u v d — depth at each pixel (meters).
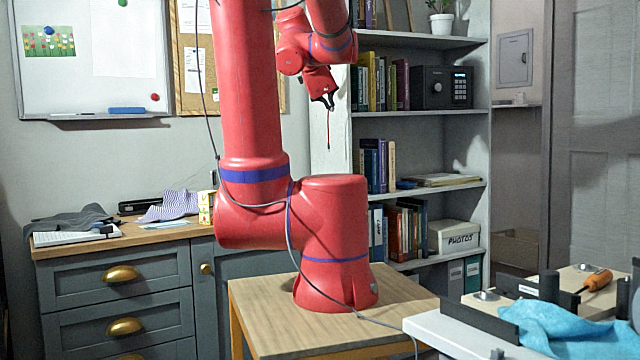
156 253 1.503
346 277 1.104
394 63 2.177
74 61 1.745
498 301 0.936
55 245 1.390
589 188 2.919
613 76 2.741
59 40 1.716
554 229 3.142
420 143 2.548
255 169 1.083
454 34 2.498
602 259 2.884
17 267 1.723
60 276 1.385
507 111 3.838
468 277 2.422
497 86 3.891
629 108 2.683
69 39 1.731
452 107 2.315
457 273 2.382
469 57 2.429
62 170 1.766
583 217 2.967
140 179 1.901
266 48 1.054
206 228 1.563
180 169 1.973
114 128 1.839
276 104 1.102
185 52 1.931
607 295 0.948
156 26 1.870
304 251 1.133
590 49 2.843
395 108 2.135
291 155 2.213
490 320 0.829
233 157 1.102
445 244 2.354
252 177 1.087
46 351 1.376
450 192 2.616
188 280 1.559
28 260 1.737
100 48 1.782
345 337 0.970
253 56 1.039
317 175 1.185
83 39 1.753
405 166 2.512
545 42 3.132
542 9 3.514
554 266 3.165
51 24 1.700
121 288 1.461
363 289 1.111
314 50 1.527
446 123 2.597
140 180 1.901
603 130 2.815
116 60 1.811
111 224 1.578
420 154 2.554
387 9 2.145
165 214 1.752
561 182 3.072
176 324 1.560
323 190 1.082
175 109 1.944
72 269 1.398
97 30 1.772
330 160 2.104
